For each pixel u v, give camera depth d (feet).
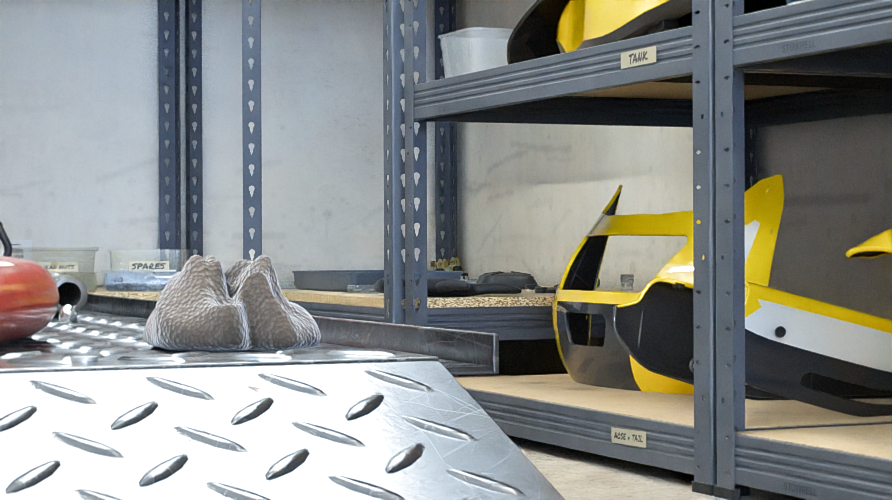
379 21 13.758
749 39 6.522
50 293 2.930
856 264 9.372
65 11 12.885
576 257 9.507
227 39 13.321
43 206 12.831
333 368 2.266
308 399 2.172
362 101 13.709
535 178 12.732
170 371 2.195
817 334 7.137
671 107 10.029
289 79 13.497
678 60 6.971
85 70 12.938
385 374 2.259
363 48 13.711
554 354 12.429
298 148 13.524
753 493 6.814
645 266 11.343
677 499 6.662
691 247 8.423
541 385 8.971
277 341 2.648
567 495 6.781
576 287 9.632
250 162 11.273
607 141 11.780
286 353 2.383
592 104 9.853
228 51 13.324
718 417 6.711
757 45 6.481
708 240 6.767
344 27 13.655
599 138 11.878
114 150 13.016
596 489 6.944
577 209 12.163
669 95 9.743
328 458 2.033
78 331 3.405
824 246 9.624
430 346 2.578
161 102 13.069
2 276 2.713
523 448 8.360
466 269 13.806
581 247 9.410
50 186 12.849
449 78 8.944
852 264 9.403
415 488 1.992
